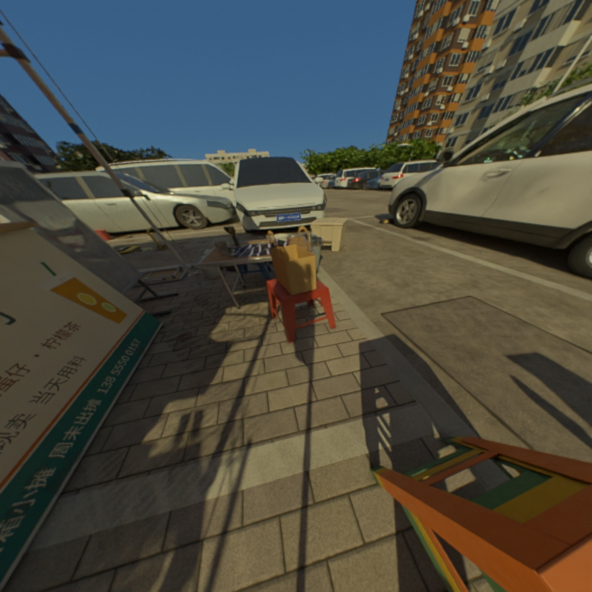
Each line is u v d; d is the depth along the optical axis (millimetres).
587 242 1440
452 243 2430
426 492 364
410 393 798
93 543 503
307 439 677
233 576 448
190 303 1532
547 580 178
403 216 3297
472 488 549
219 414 770
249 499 557
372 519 511
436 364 910
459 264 1871
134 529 520
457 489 549
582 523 214
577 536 202
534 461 352
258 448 663
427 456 617
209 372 948
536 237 1703
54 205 971
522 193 1703
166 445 687
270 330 1193
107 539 508
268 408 779
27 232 685
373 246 2513
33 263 676
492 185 1886
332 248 2422
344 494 554
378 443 655
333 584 432
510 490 315
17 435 526
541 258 1880
